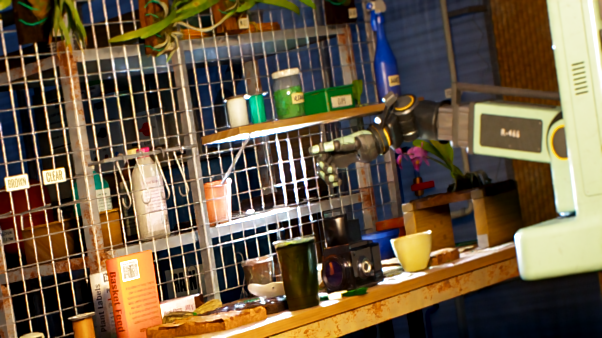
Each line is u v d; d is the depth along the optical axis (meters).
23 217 7.458
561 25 3.214
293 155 7.051
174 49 4.136
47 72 4.126
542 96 3.489
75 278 7.029
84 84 7.698
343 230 3.700
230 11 4.319
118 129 7.442
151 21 4.105
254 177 6.725
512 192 4.335
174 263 6.744
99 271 4.028
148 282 3.659
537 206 6.402
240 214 4.341
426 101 3.689
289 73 4.387
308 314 3.436
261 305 3.589
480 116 3.551
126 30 7.603
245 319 3.447
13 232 7.475
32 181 7.531
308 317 3.435
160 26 3.974
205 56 4.635
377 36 4.753
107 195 4.397
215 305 3.889
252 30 4.721
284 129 4.409
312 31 4.754
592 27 3.174
